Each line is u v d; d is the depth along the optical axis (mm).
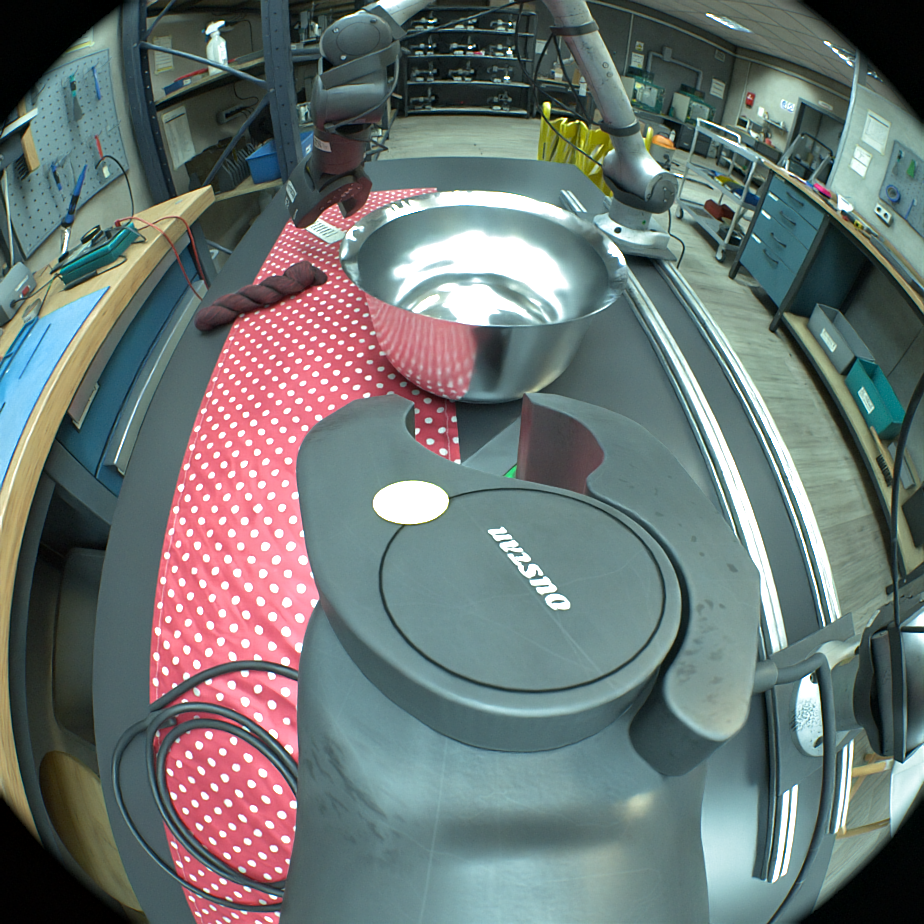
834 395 1368
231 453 336
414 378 337
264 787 192
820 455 1341
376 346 410
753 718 218
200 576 274
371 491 66
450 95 4499
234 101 1288
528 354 290
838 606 242
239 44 1025
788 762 170
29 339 295
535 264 408
